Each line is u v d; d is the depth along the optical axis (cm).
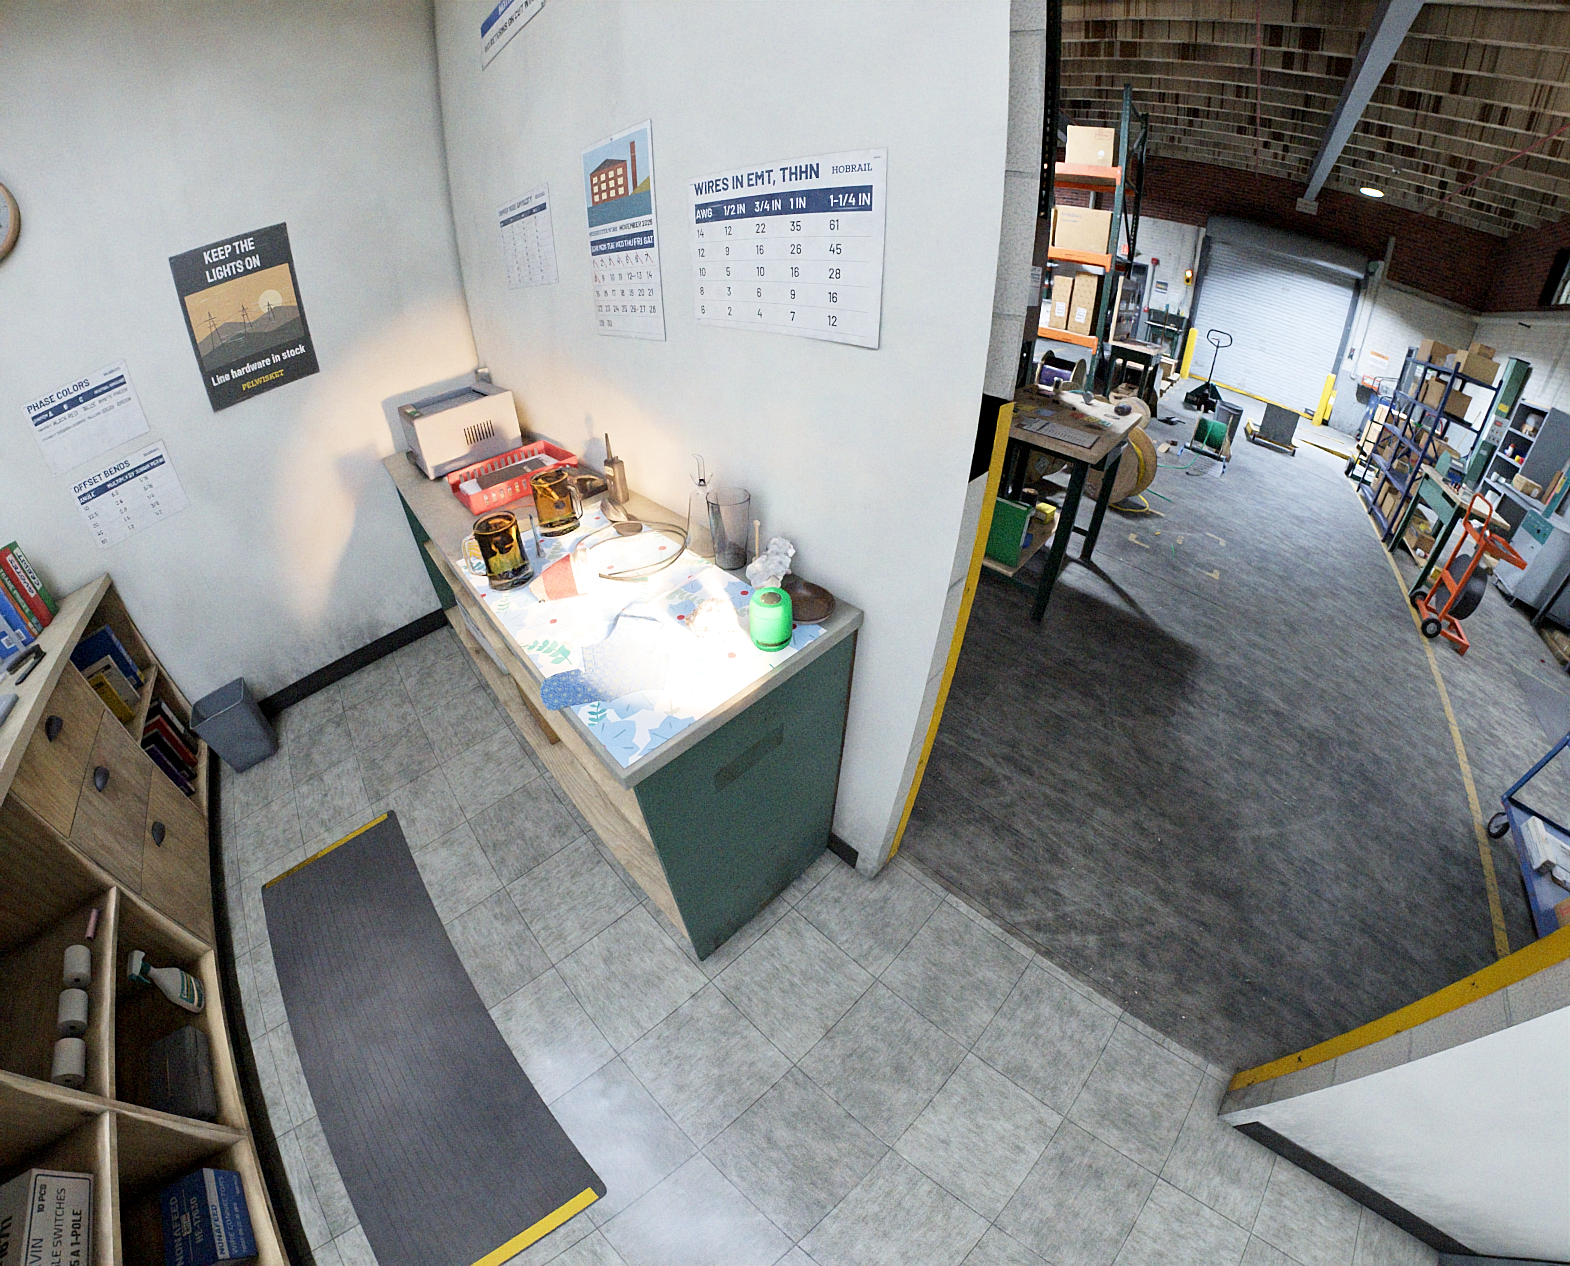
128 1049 61.0
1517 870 84.3
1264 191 589.6
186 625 146.5
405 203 148.3
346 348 159.5
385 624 217.6
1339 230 520.8
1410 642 202.7
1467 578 175.9
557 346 141.1
